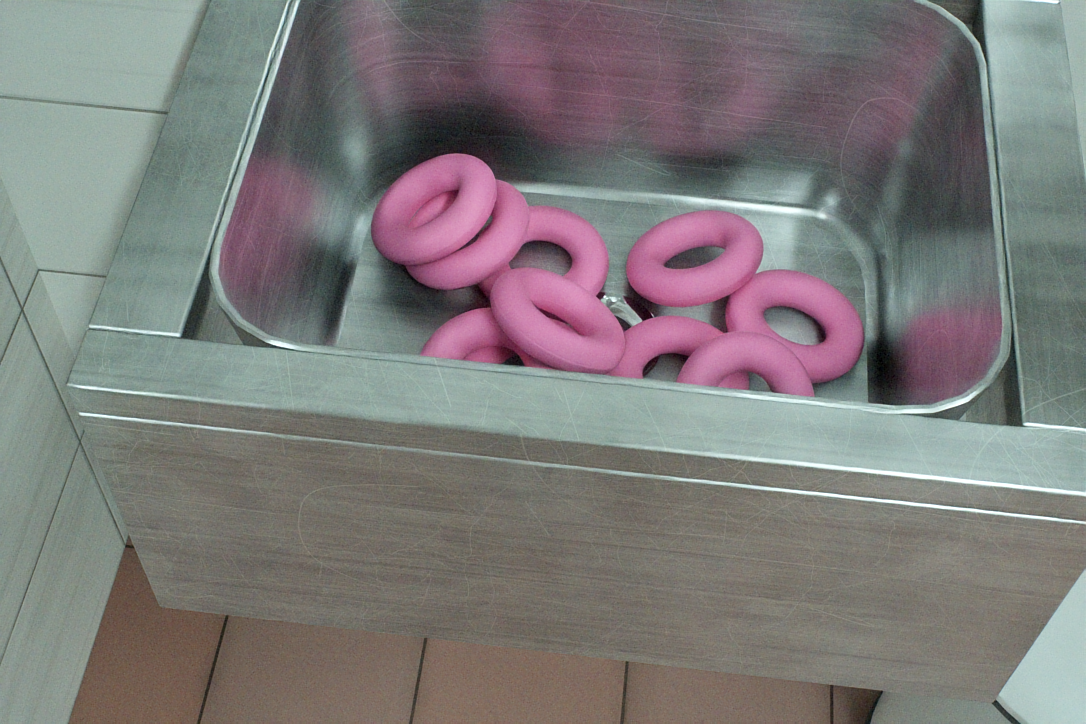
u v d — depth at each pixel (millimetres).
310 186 747
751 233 779
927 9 730
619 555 643
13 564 1219
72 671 1387
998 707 1057
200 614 1460
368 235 824
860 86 774
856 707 1414
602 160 831
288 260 716
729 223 790
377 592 700
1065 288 622
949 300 684
